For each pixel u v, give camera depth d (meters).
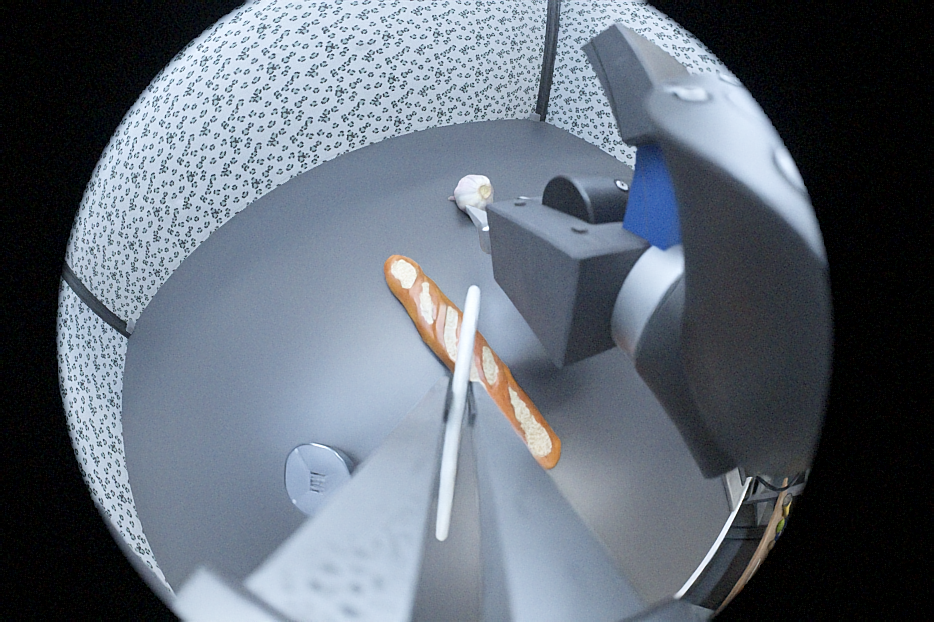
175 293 0.281
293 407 0.193
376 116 0.390
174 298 0.275
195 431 0.172
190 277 0.294
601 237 0.063
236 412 0.188
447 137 0.443
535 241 0.077
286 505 0.151
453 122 0.495
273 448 0.175
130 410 0.162
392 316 0.231
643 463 0.157
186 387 0.197
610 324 0.077
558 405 0.190
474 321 0.099
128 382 0.189
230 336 0.228
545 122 0.562
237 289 0.262
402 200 0.317
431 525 0.151
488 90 0.429
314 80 0.234
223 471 0.157
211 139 0.190
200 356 0.217
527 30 0.233
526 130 0.491
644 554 0.109
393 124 0.430
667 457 0.154
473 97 0.439
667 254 0.051
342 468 0.149
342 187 0.351
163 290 0.296
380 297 0.241
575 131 0.506
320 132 0.354
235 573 0.095
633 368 0.199
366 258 0.267
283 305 0.243
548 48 0.292
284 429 0.183
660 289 0.052
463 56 0.308
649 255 0.056
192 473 0.147
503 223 0.100
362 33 0.173
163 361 0.214
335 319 0.232
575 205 0.076
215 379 0.203
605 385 0.194
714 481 0.123
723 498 0.104
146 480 0.111
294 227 0.309
